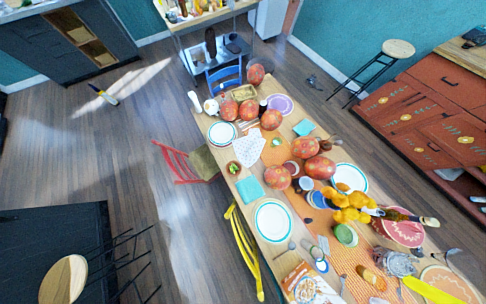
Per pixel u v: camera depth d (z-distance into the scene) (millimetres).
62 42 1833
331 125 1736
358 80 1799
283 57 2298
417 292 571
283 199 743
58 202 1544
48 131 1956
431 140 1220
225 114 835
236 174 781
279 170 639
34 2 1559
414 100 1199
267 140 887
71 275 744
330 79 2044
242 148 873
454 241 1209
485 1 929
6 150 1866
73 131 1930
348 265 616
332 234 666
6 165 1773
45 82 2390
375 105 1476
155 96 2109
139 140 1809
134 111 2013
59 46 1850
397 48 1183
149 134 1838
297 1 2998
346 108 1825
